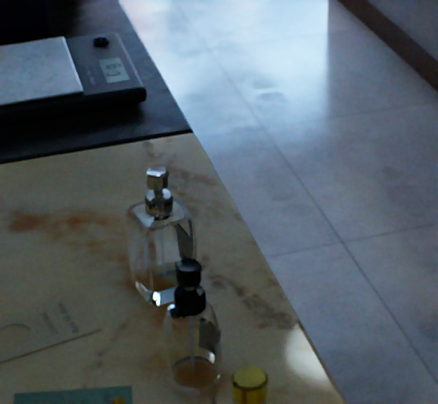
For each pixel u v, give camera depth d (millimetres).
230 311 664
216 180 809
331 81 3069
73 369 616
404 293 2151
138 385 603
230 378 608
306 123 2834
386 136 2760
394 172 2592
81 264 713
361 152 2686
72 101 900
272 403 588
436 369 1936
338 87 3032
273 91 3014
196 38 3380
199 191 795
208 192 794
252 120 2855
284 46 3307
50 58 968
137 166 831
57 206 780
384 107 2913
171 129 886
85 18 1122
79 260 718
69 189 802
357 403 1862
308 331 2052
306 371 611
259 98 2975
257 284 689
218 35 3398
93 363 621
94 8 1149
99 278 699
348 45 3308
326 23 3478
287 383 602
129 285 691
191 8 3625
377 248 2300
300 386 600
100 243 736
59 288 689
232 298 676
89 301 676
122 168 829
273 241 2335
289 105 2932
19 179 817
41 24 1076
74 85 913
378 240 2328
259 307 667
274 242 2331
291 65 3175
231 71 3143
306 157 2668
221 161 2659
